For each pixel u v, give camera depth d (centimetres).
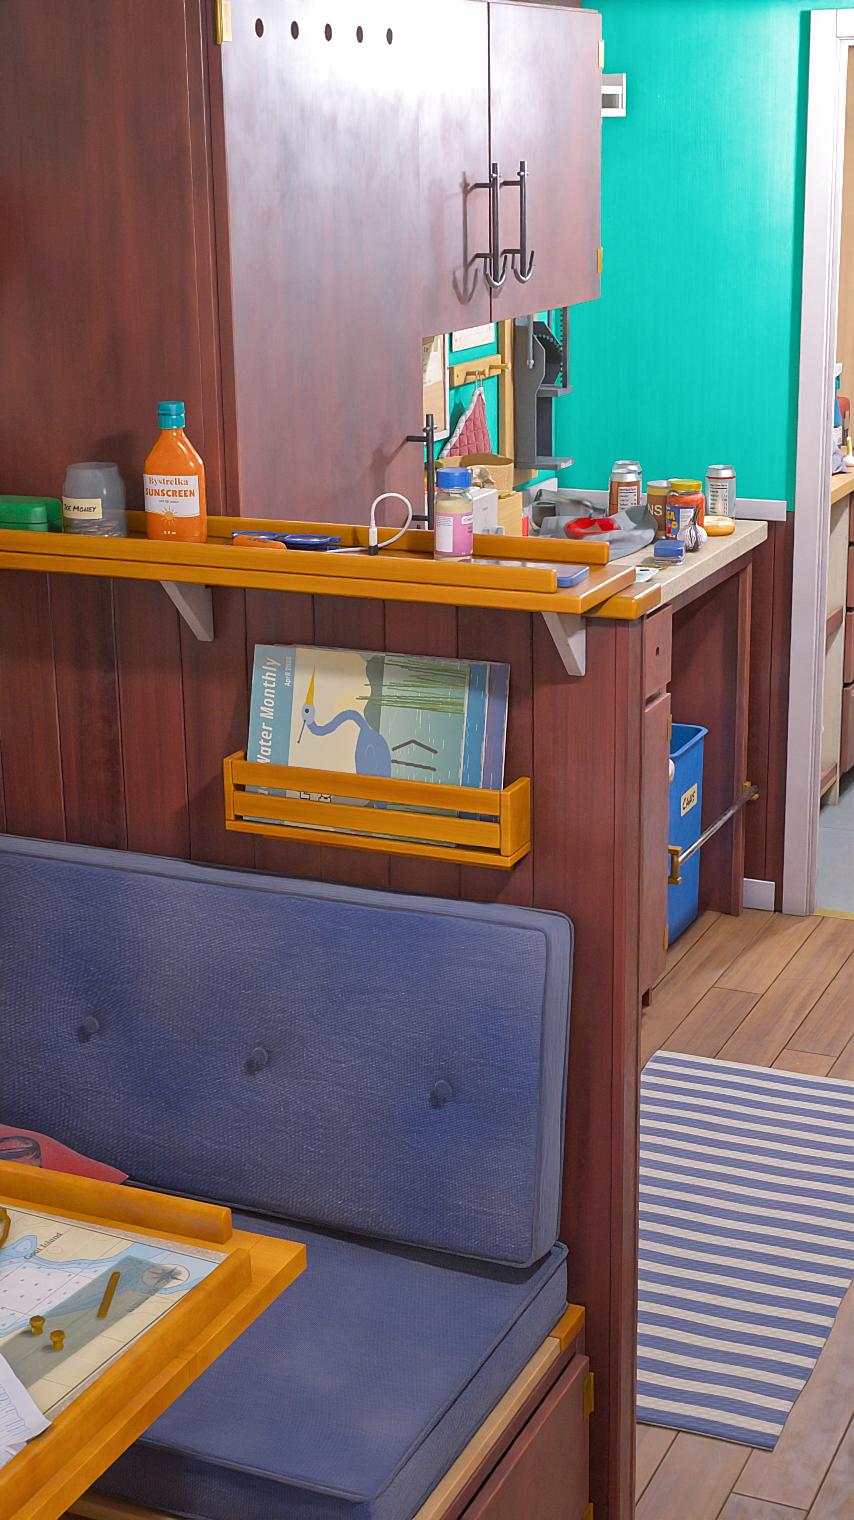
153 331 256.6
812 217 449.1
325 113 268.5
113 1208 206.3
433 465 299.3
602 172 466.4
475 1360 233.7
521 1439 239.8
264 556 236.8
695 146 456.6
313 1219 255.4
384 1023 246.4
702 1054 419.8
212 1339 186.6
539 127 370.8
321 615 248.7
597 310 475.0
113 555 244.9
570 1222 256.4
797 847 487.1
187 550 240.6
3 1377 179.9
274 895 251.5
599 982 246.3
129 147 251.5
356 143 276.9
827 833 547.8
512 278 366.8
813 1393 307.9
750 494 471.5
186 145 248.4
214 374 254.7
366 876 255.5
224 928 253.9
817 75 441.2
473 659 242.2
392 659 244.7
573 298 393.7
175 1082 260.5
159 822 265.8
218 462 257.6
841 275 635.4
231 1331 189.7
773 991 449.5
